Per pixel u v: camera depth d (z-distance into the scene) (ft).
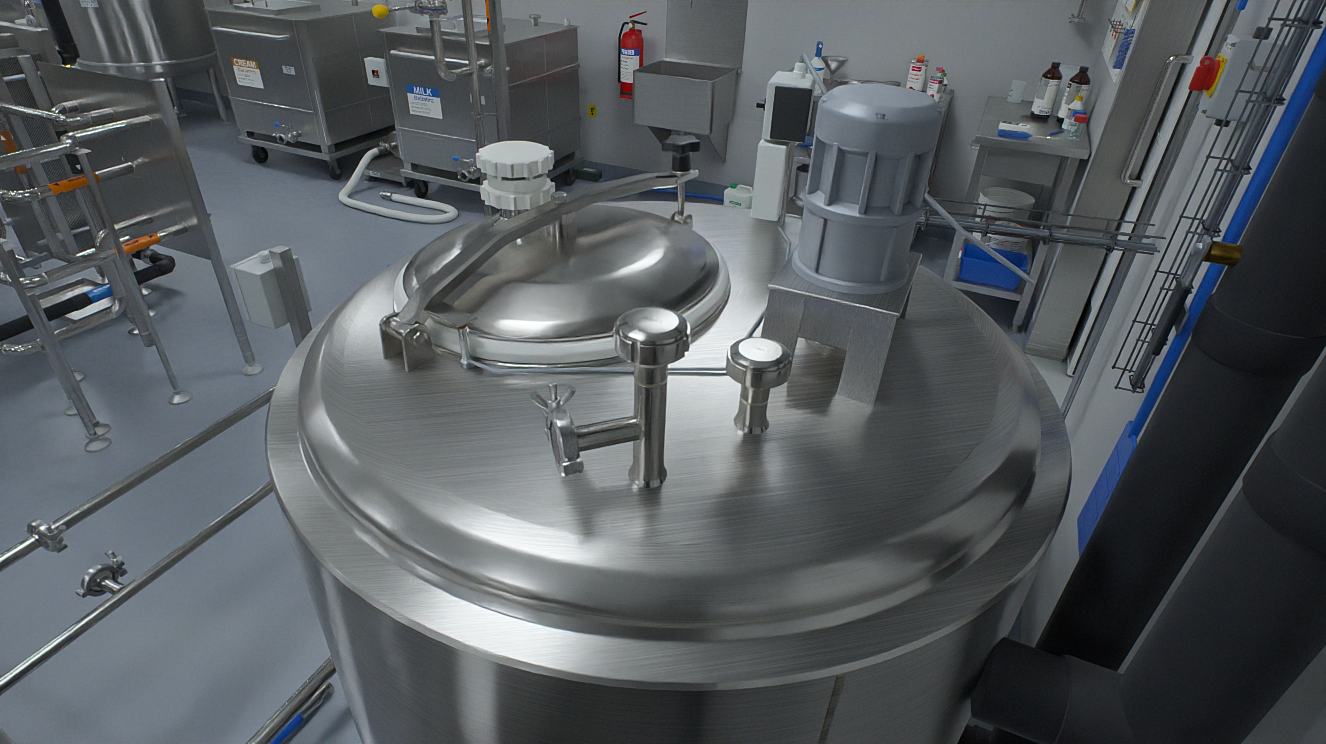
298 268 5.035
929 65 13.148
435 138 14.320
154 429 8.804
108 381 9.609
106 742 5.607
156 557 7.148
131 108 8.388
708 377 2.882
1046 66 12.412
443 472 2.442
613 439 2.258
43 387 9.450
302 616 6.628
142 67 17.349
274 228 14.025
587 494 2.361
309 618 6.612
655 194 16.309
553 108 14.773
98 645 6.311
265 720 5.795
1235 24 4.991
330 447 2.603
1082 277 10.110
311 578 2.619
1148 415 4.296
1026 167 10.432
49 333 7.961
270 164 17.191
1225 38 4.243
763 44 14.175
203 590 6.835
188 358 10.130
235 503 7.802
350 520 2.475
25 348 8.375
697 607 2.104
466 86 13.450
